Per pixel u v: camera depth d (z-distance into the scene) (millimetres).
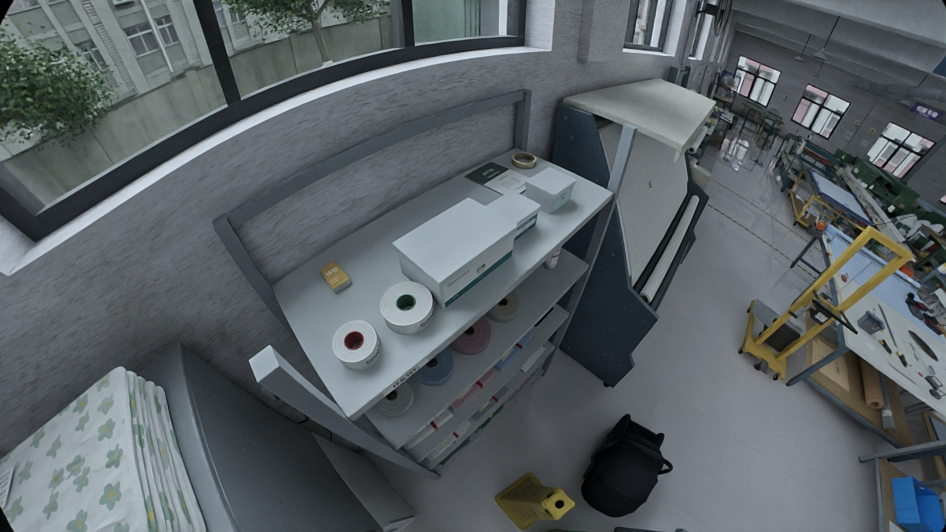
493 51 963
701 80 4557
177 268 497
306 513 527
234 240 555
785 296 2631
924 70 1880
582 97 1257
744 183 4619
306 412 389
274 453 641
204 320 610
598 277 1656
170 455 310
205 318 611
